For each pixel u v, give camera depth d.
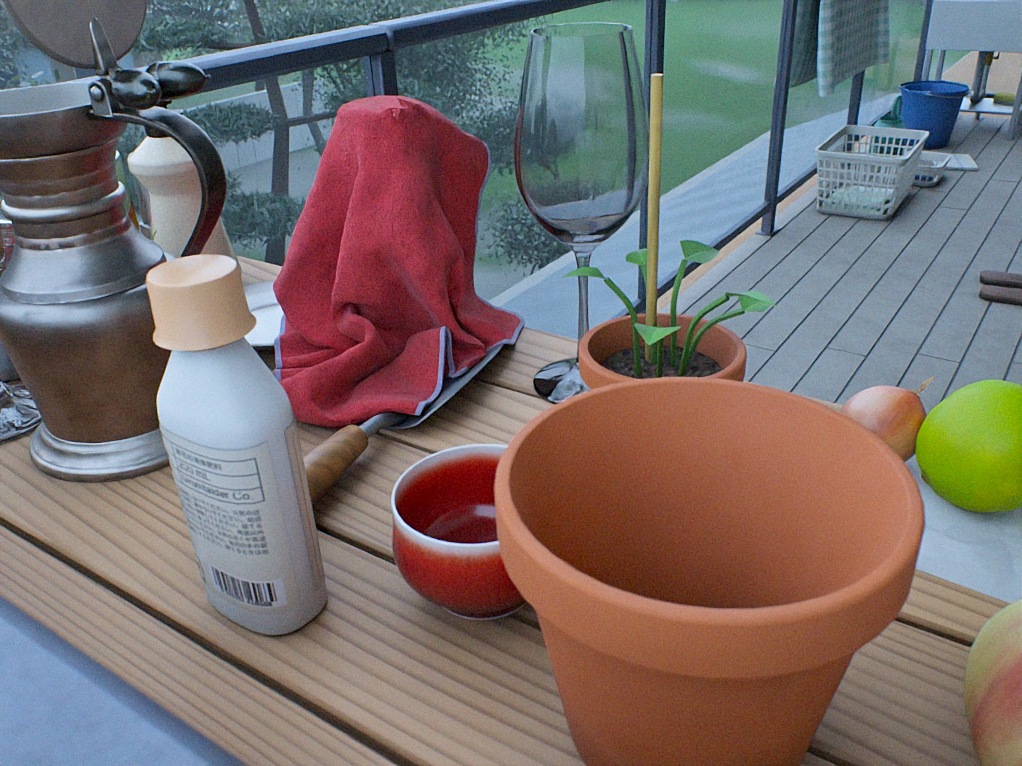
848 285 2.528
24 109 0.511
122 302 0.493
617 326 0.510
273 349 0.668
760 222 3.088
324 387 0.563
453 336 0.609
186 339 0.342
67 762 0.177
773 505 0.352
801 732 0.294
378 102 0.604
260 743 0.355
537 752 0.346
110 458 0.526
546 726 0.356
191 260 0.356
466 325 0.629
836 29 2.892
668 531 0.374
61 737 0.183
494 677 0.380
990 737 0.294
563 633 0.285
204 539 0.394
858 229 2.932
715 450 0.359
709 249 0.472
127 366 0.507
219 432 0.354
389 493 0.502
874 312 2.362
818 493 0.334
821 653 0.248
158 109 0.456
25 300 0.488
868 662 0.378
